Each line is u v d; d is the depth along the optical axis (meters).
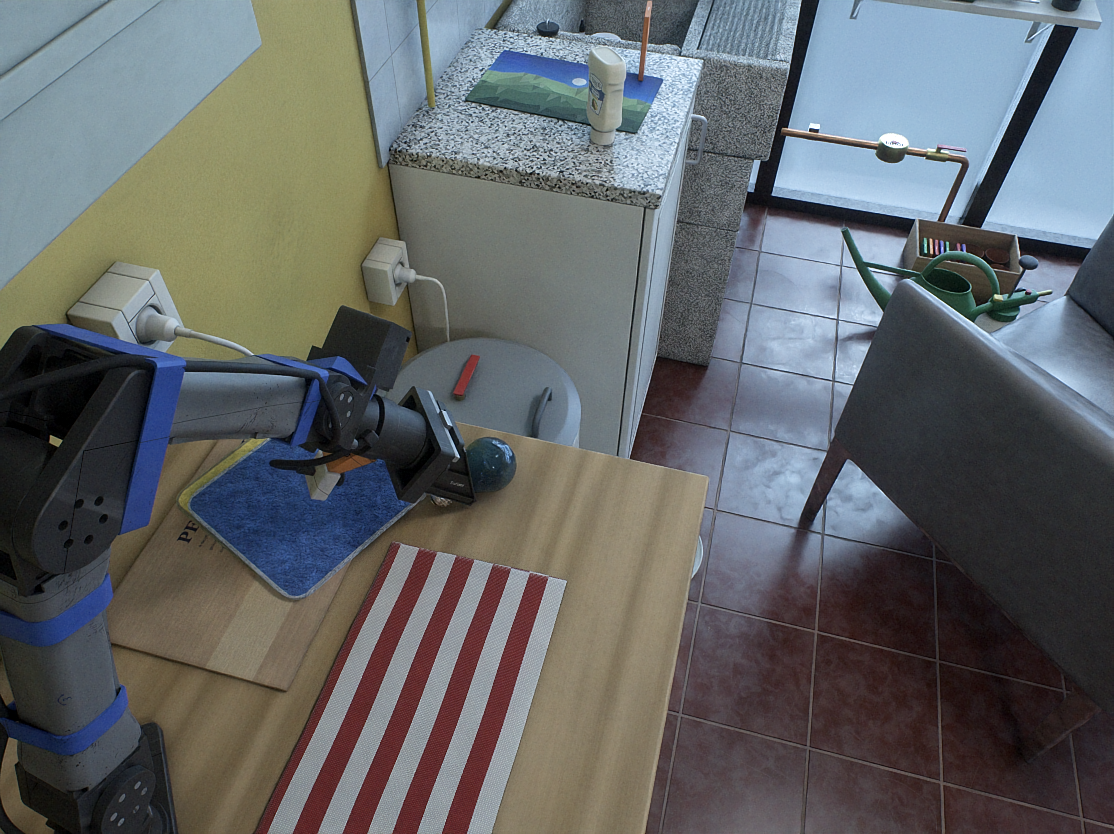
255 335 1.114
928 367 1.454
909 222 2.719
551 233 1.429
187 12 0.390
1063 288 2.569
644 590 0.852
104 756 0.571
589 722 0.763
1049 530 1.349
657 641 0.816
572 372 1.675
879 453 1.652
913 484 1.597
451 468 0.856
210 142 0.937
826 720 1.679
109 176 0.363
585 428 1.796
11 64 0.305
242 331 1.081
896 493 1.653
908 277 2.521
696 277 2.090
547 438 1.326
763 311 2.467
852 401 1.674
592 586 0.853
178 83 0.394
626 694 0.781
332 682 0.777
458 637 0.811
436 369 1.416
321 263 1.254
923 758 1.635
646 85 1.534
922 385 1.481
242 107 0.982
